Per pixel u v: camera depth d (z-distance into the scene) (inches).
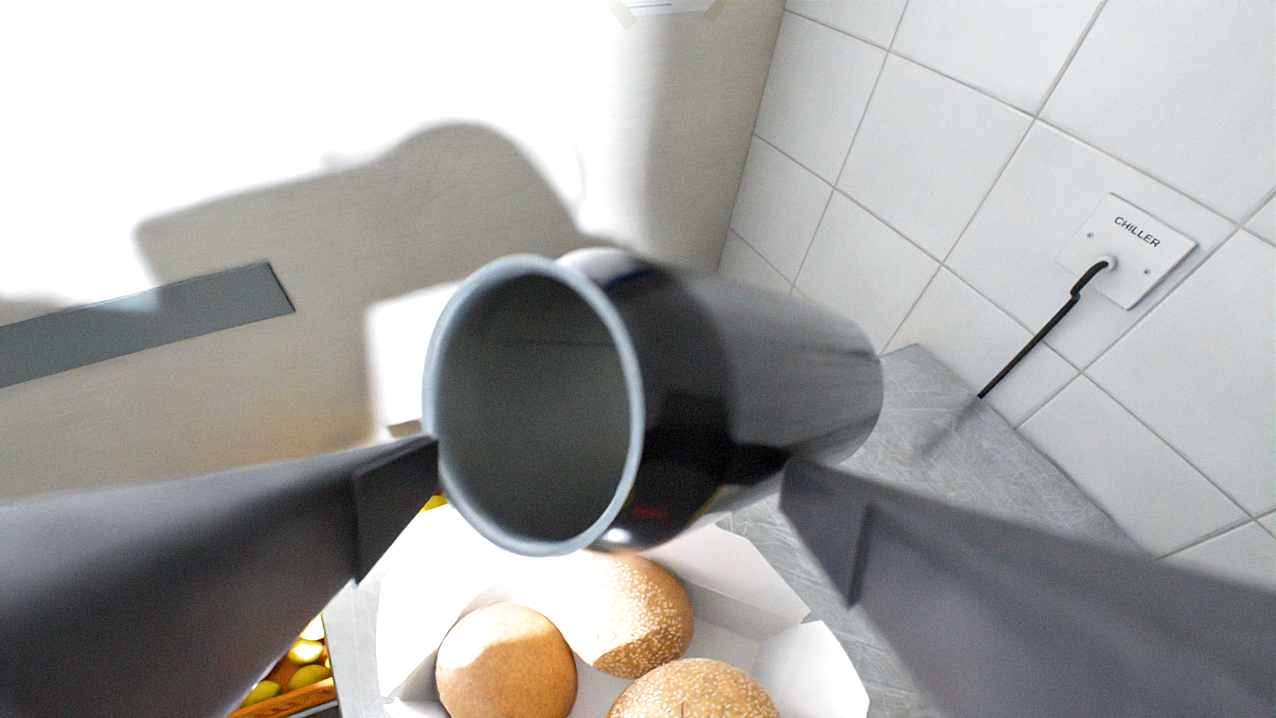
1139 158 15.47
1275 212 12.77
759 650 15.46
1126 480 19.13
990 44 18.35
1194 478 16.80
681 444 3.13
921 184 23.49
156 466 32.80
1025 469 20.90
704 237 38.68
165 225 22.17
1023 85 17.91
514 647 13.13
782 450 3.96
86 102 17.28
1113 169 16.30
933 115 21.66
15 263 20.08
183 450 32.85
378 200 26.07
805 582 17.25
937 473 20.54
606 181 31.19
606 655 13.34
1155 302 16.49
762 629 15.09
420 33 20.93
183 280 24.52
